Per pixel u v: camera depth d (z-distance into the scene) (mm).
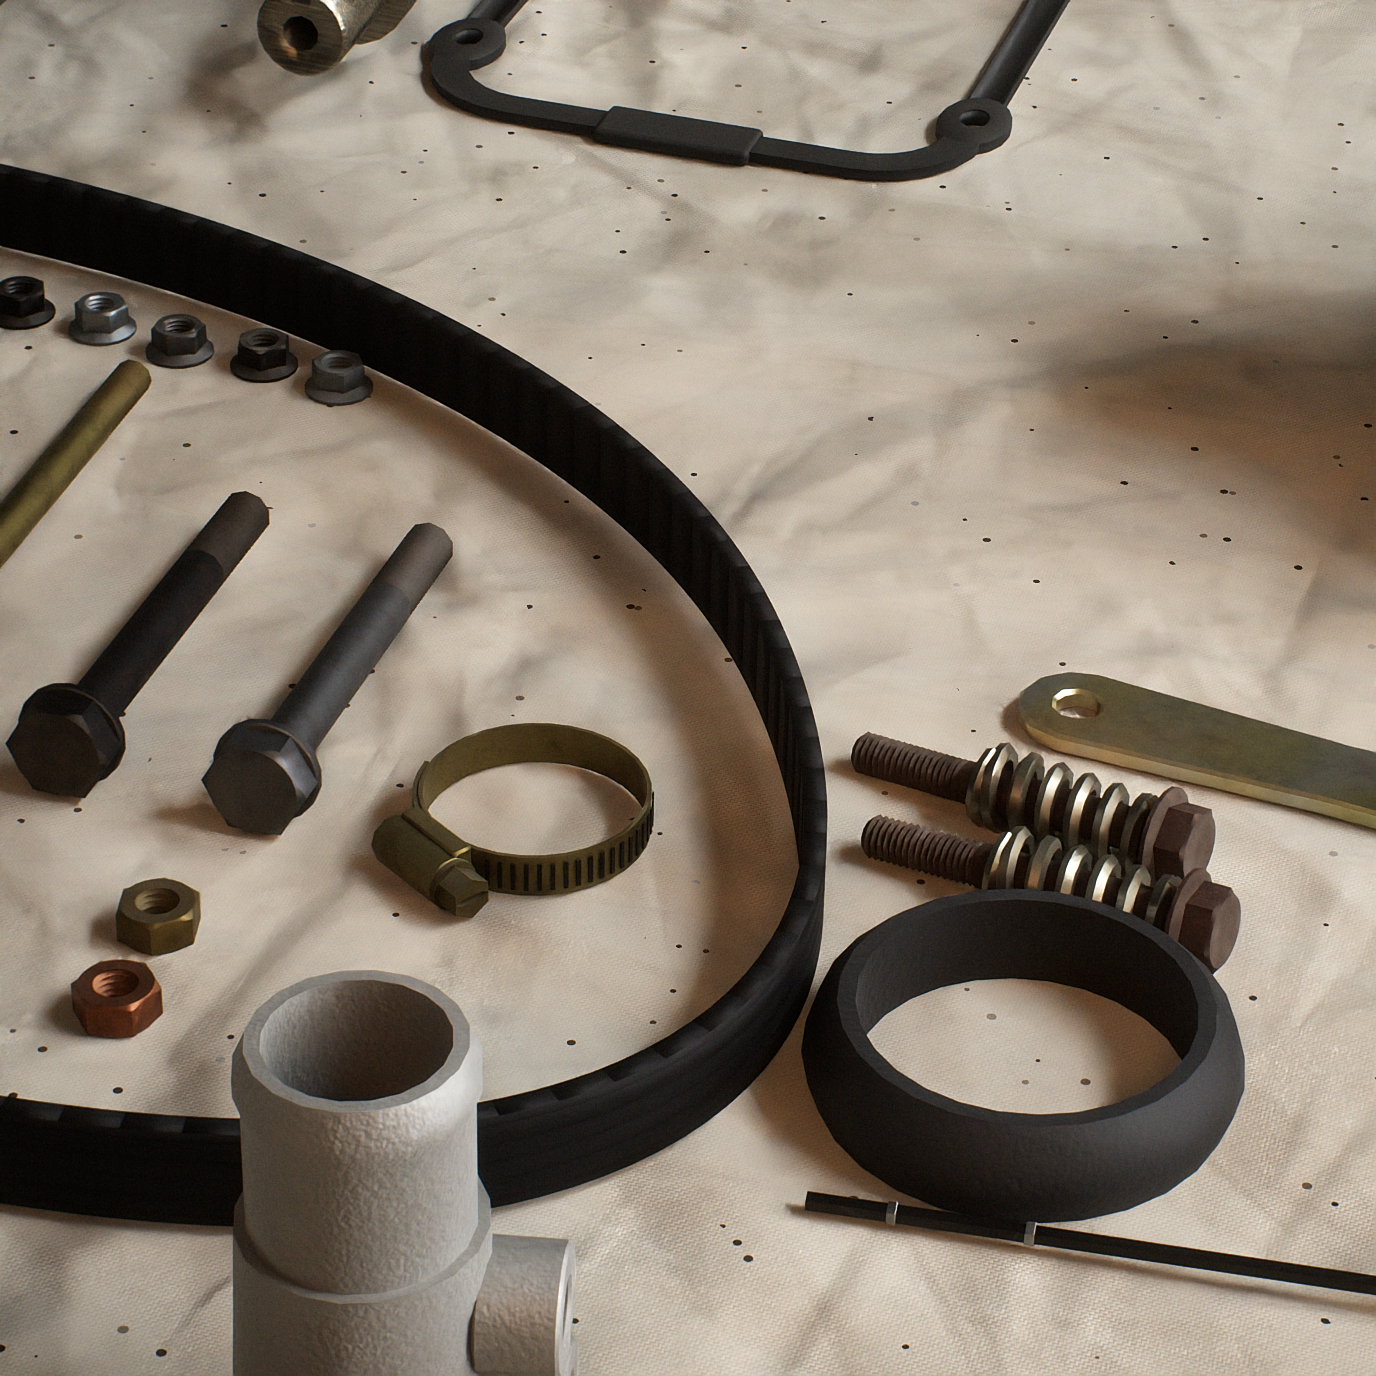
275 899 710
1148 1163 646
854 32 1023
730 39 1016
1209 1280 638
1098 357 887
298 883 714
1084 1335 626
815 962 694
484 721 759
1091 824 724
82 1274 628
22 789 734
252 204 930
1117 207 947
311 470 832
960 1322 627
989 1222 640
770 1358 619
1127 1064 682
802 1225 644
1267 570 816
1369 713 774
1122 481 843
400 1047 557
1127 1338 626
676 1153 658
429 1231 544
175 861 718
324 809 733
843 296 905
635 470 803
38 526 810
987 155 967
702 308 898
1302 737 758
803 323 894
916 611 797
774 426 855
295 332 874
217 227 876
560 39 1012
